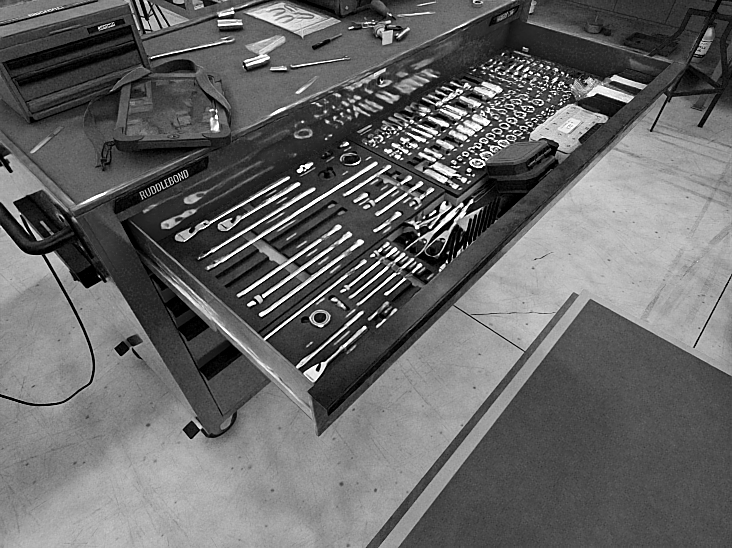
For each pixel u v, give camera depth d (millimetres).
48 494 1415
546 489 1419
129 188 784
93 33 923
